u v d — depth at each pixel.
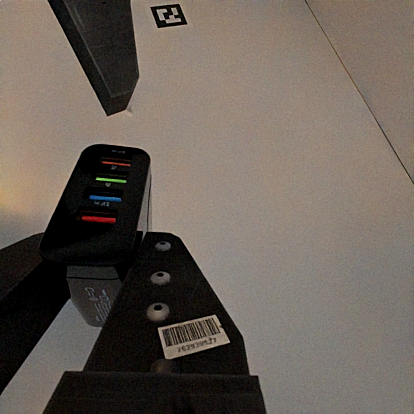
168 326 0.065
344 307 0.356
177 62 0.463
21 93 0.410
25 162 0.374
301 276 0.364
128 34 0.110
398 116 0.428
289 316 0.345
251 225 0.380
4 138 0.383
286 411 0.310
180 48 0.474
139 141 0.404
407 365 0.341
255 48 0.494
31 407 0.286
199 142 0.415
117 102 0.116
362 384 0.328
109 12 0.106
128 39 0.110
